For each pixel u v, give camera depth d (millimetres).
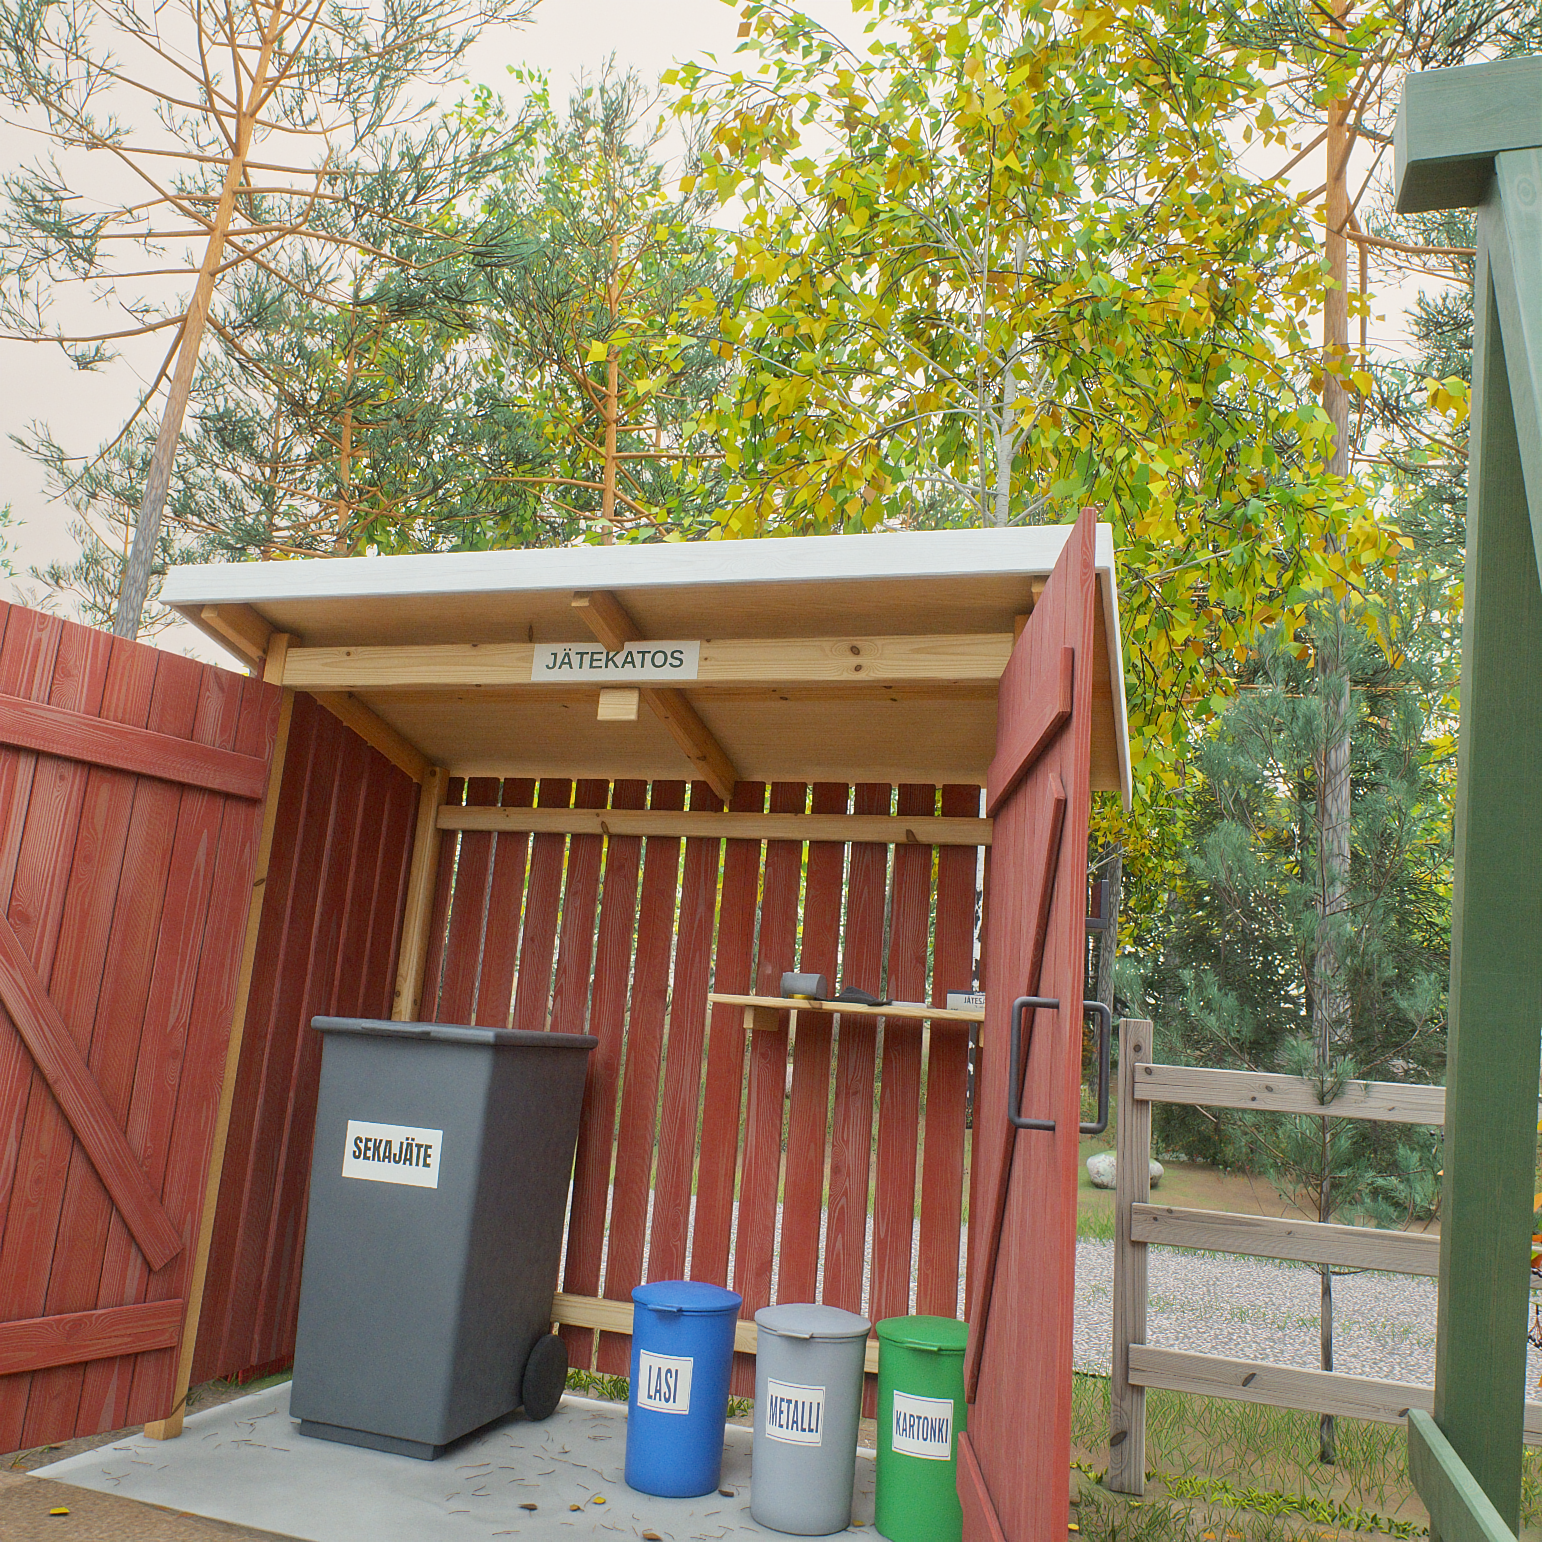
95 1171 2812
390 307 21081
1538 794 1374
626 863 3810
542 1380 3291
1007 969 2287
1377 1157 8738
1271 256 13089
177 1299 2947
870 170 13919
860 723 3388
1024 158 12483
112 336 18640
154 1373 2905
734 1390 3399
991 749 3419
